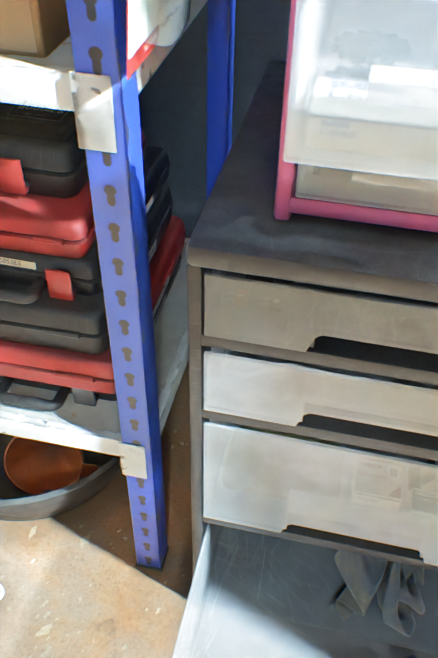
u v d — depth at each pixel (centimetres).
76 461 108.4
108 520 105.3
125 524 104.9
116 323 67.9
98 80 51.1
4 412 84.3
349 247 54.9
